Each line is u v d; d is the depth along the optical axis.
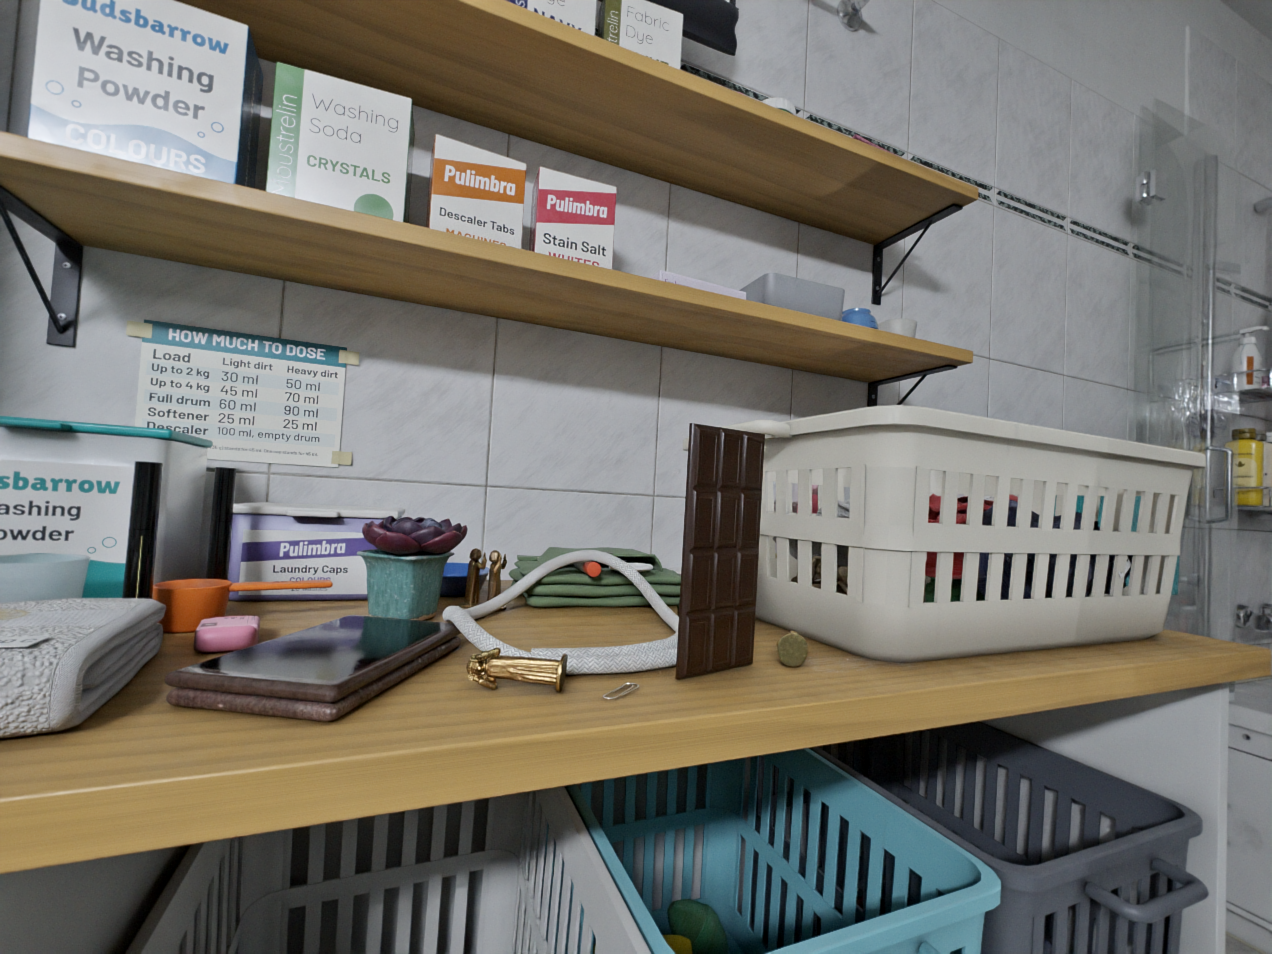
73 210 0.509
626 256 0.834
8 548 0.433
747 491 0.397
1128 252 1.354
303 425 0.664
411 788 0.249
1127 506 0.535
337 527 0.557
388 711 0.291
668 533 0.856
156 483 0.389
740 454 0.389
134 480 0.383
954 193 0.848
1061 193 1.253
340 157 0.581
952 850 0.505
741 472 0.393
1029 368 1.202
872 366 0.903
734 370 0.906
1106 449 0.500
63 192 0.477
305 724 0.270
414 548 0.458
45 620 0.286
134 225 0.533
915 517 0.420
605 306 0.688
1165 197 1.263
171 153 0.518
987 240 1.153
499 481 0.756
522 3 0.664
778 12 0.950
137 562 0.382
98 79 0.497
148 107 0.511
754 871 0.816
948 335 1.104
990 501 0.689
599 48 0.619
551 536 0.784
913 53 1.076
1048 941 0.664
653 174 0.841
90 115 0.494
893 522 0.420
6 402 0.564
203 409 0.626
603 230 0.696
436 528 0.463
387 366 0.704
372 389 0.697
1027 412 1.197
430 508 0.722
